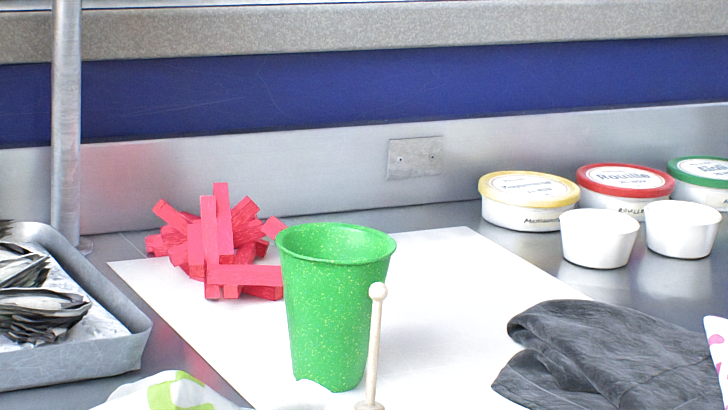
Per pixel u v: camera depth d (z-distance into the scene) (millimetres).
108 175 1399
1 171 1352
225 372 1131
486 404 1106
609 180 1567
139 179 1414
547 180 1553
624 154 1664
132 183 1412
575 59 1629
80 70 1319
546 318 1195
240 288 1260
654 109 1665
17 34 1335
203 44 1416
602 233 1389
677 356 1180
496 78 1591
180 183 1434
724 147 1726
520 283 1355
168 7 1406
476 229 1497
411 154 1537
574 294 1336
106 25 1369
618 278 1387
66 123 1322
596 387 1120
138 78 1412
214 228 1263
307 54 1484
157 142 1411
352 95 1519
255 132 1457
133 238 1408
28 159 1360
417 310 1276
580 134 1629
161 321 1221
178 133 1435
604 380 1114
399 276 1352
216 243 1263
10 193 1361
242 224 1324
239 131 1456
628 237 1400
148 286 1290
